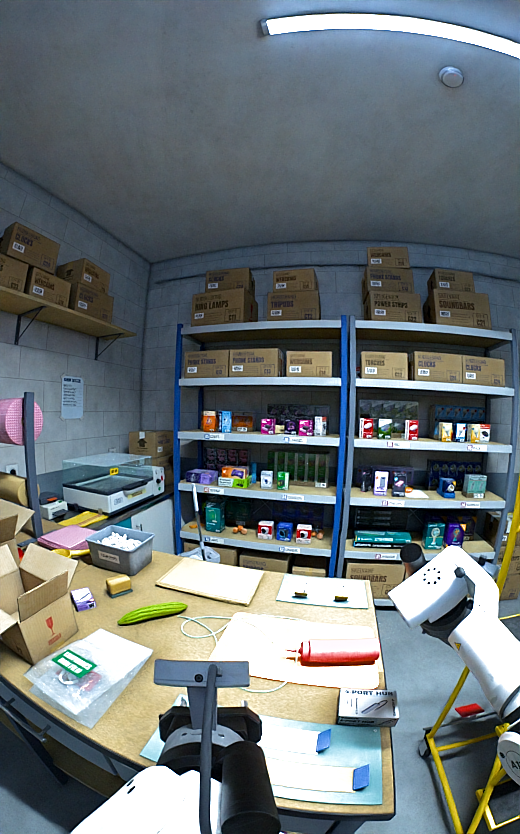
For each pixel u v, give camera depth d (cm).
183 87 75.5
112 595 75.0
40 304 127.5
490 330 155.3
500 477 197.0
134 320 251.2
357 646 53.0
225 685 21.7
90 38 37.1
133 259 235.6
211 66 64.8
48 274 129.1
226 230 210.3
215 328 202.3
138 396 268.4
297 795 23.5
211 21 40.9
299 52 56.7
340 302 222.1
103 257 198.7
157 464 227.2
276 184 152.7
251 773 12.2
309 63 62.1
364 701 39.7
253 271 237.8
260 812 8.2
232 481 211.9
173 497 228.0
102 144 103.7
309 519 225.5
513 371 153.6
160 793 9.2
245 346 244.0
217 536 213.9
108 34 37.9
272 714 40.8
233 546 219.9
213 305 206.7
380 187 142.8
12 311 129.2
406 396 214.7
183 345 258.0
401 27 32.9
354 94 76.2
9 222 112.6
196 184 151.7
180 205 173.6
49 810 35.9
